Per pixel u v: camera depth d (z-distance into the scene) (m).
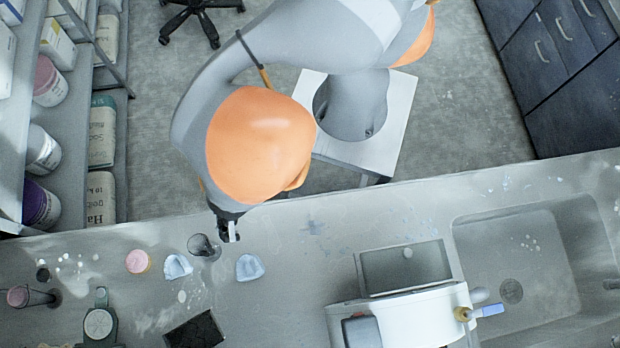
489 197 1.031
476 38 2.346
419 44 0.744
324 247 0.958
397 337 0.609
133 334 0.860
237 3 2.177
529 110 1.996
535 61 1.882
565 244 1.197
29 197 1.176
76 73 1.506
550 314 1.131
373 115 1.041
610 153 1.107
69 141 1.405
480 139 2.104
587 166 1.085
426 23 0.694
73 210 1.319
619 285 0.715
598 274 1.060
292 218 0.978
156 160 1.944
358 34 0.369
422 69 2.236
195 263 0.925
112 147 1.739
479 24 2.388
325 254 0.952
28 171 1.302
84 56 1.536
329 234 0.970
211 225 0.959
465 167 2.040
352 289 0.928
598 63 1.485
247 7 2.310
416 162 2.032
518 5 1.928
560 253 1.200
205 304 0.895
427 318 0.615
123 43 2.021
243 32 0.391
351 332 0.600
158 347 0.854
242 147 0.364
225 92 0.400
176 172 1.929
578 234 1.132
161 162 1.942
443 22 2.370
